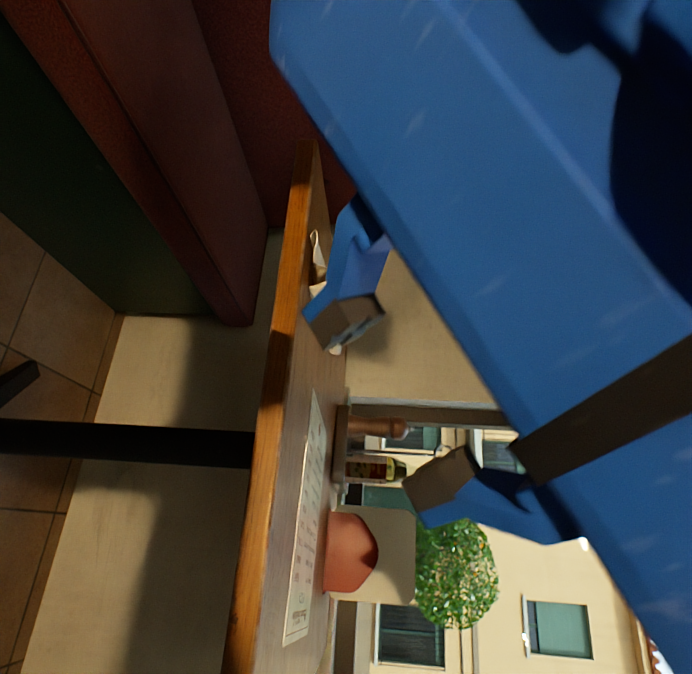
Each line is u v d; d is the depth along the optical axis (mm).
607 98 75
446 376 1332
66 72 614
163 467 1282
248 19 901
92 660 1105
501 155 85
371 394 1326
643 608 85
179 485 1259
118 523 1229
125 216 978
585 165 79
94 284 1274
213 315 1469
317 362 661
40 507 1149
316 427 668
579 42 75
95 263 1168
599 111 76
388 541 878
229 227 1126
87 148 806
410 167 98
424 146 95
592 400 79
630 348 78
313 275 582
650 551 82
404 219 101
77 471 1285
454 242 95
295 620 550
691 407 68
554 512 100
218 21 904
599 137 76
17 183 905
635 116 73
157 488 1260
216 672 1077
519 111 81
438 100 91
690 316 72
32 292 1096
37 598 1151
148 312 1419
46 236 1070
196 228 939
